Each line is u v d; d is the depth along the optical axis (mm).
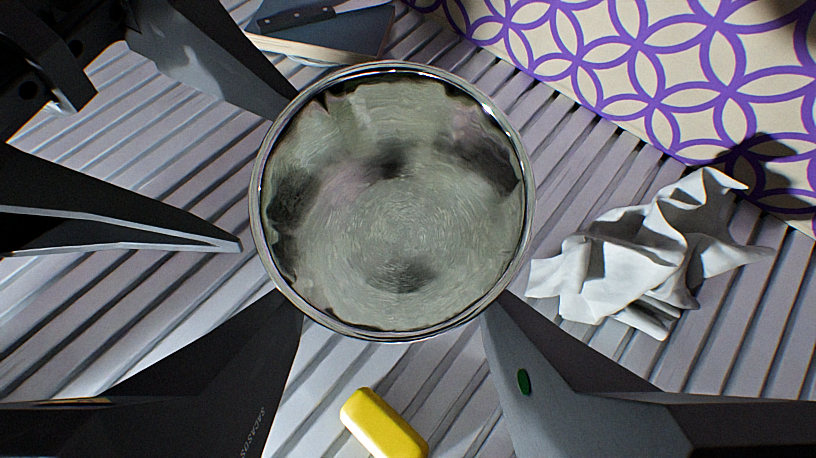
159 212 113
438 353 390
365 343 391
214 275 414
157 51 158
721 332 413
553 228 457
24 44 113
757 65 386
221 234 118
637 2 415
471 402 372
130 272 411
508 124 102
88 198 107
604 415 64
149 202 113
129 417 53
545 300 419
